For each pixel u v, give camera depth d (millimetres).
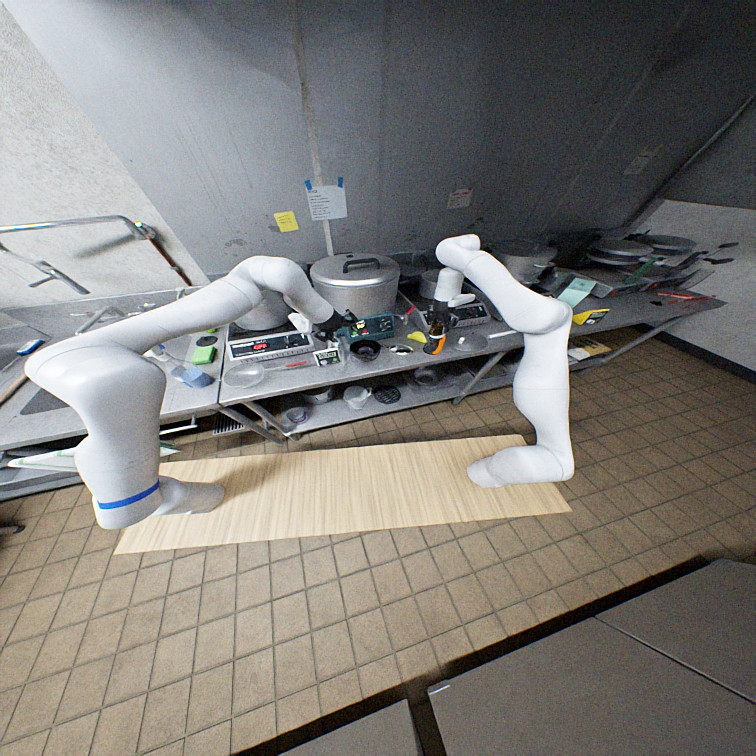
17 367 926
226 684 832
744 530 1119
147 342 310
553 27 650
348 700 801
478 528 1151
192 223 839
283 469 739
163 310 299
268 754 733
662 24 696
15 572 1073
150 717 787
